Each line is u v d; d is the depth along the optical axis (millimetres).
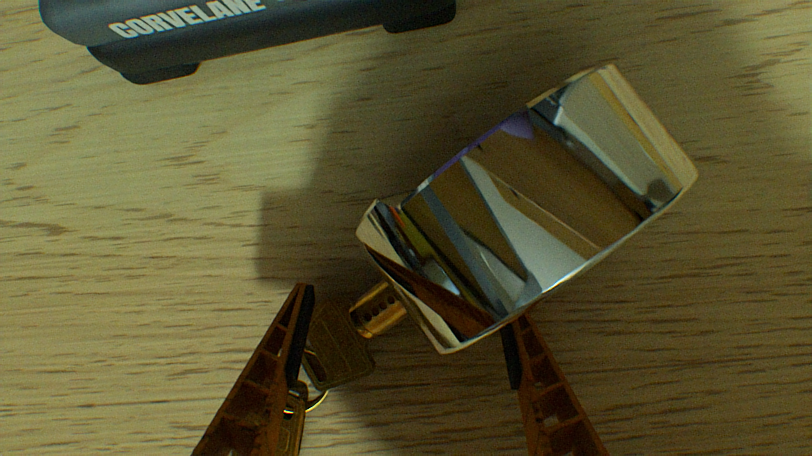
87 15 137
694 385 157
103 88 183
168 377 172
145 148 180
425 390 164
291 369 127
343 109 174
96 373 175
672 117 164
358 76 175
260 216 174
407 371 165
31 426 175
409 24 166
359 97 174
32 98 185
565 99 97
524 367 128
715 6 166
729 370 156
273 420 116
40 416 175
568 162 94
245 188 175
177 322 173
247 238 174
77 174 181
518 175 94
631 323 160
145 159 179
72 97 184
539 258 93
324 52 176
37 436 175
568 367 161
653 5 168
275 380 122
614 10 169
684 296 159
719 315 158
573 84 99
